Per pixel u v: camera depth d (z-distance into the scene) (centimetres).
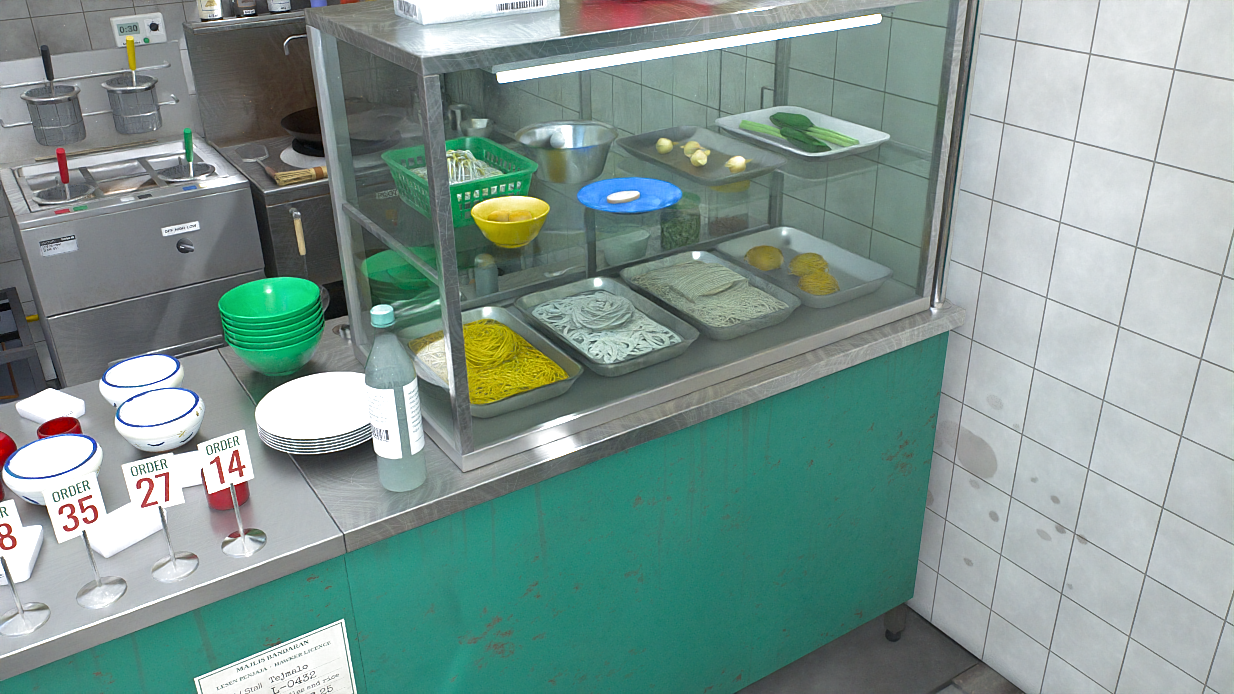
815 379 187.7
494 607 167.6
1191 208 169.0
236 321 177.2
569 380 168.3
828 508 207.1
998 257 203.9
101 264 289.2
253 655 145.9
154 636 136.5
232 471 137.8
